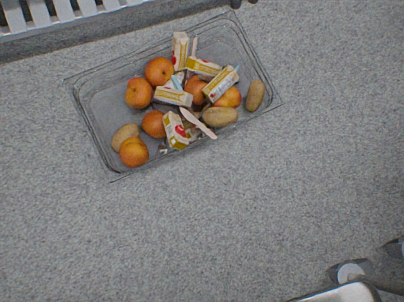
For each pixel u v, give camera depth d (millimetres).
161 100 1090
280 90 1207
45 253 1068
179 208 1111
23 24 1038
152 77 1107
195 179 1132
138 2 1070
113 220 1095
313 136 1179
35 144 1132
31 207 1093
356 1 1286
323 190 1144
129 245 1083
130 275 1066
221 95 1087
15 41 1198
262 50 1234
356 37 1258
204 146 1156
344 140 1181
